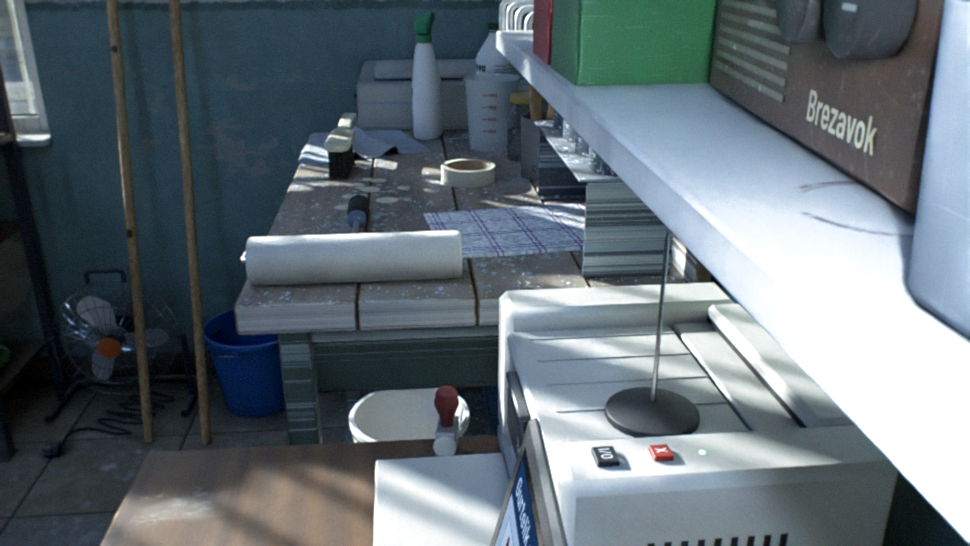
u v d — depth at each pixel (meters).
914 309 0.180
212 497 0.840
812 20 0.270
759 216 0.242
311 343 1.062
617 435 0.637
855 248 0.216
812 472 0.564
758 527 0.571
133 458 2.198
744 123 0.370
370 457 0.906
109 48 2.253
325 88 2.346
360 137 1.783
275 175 2.426
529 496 0.443
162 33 2.251
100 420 2.371
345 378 1.116
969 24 0.155
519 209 1.312
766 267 0.207
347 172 1.489
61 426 2.344
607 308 0.823
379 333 1.059
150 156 2.372
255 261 0.990
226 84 2.317
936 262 0.170
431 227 1.227
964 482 0.134
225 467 0.888
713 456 0.575
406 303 0.988
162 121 2.339
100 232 2.441
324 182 1.476
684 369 0.738
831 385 0.175
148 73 2.287
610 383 0.714
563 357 0.760
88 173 2.374
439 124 1.810
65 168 2.362
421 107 1.768
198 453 0.913
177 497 0.840
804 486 0.562
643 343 0.788
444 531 0.744
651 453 0.575
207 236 2.476
